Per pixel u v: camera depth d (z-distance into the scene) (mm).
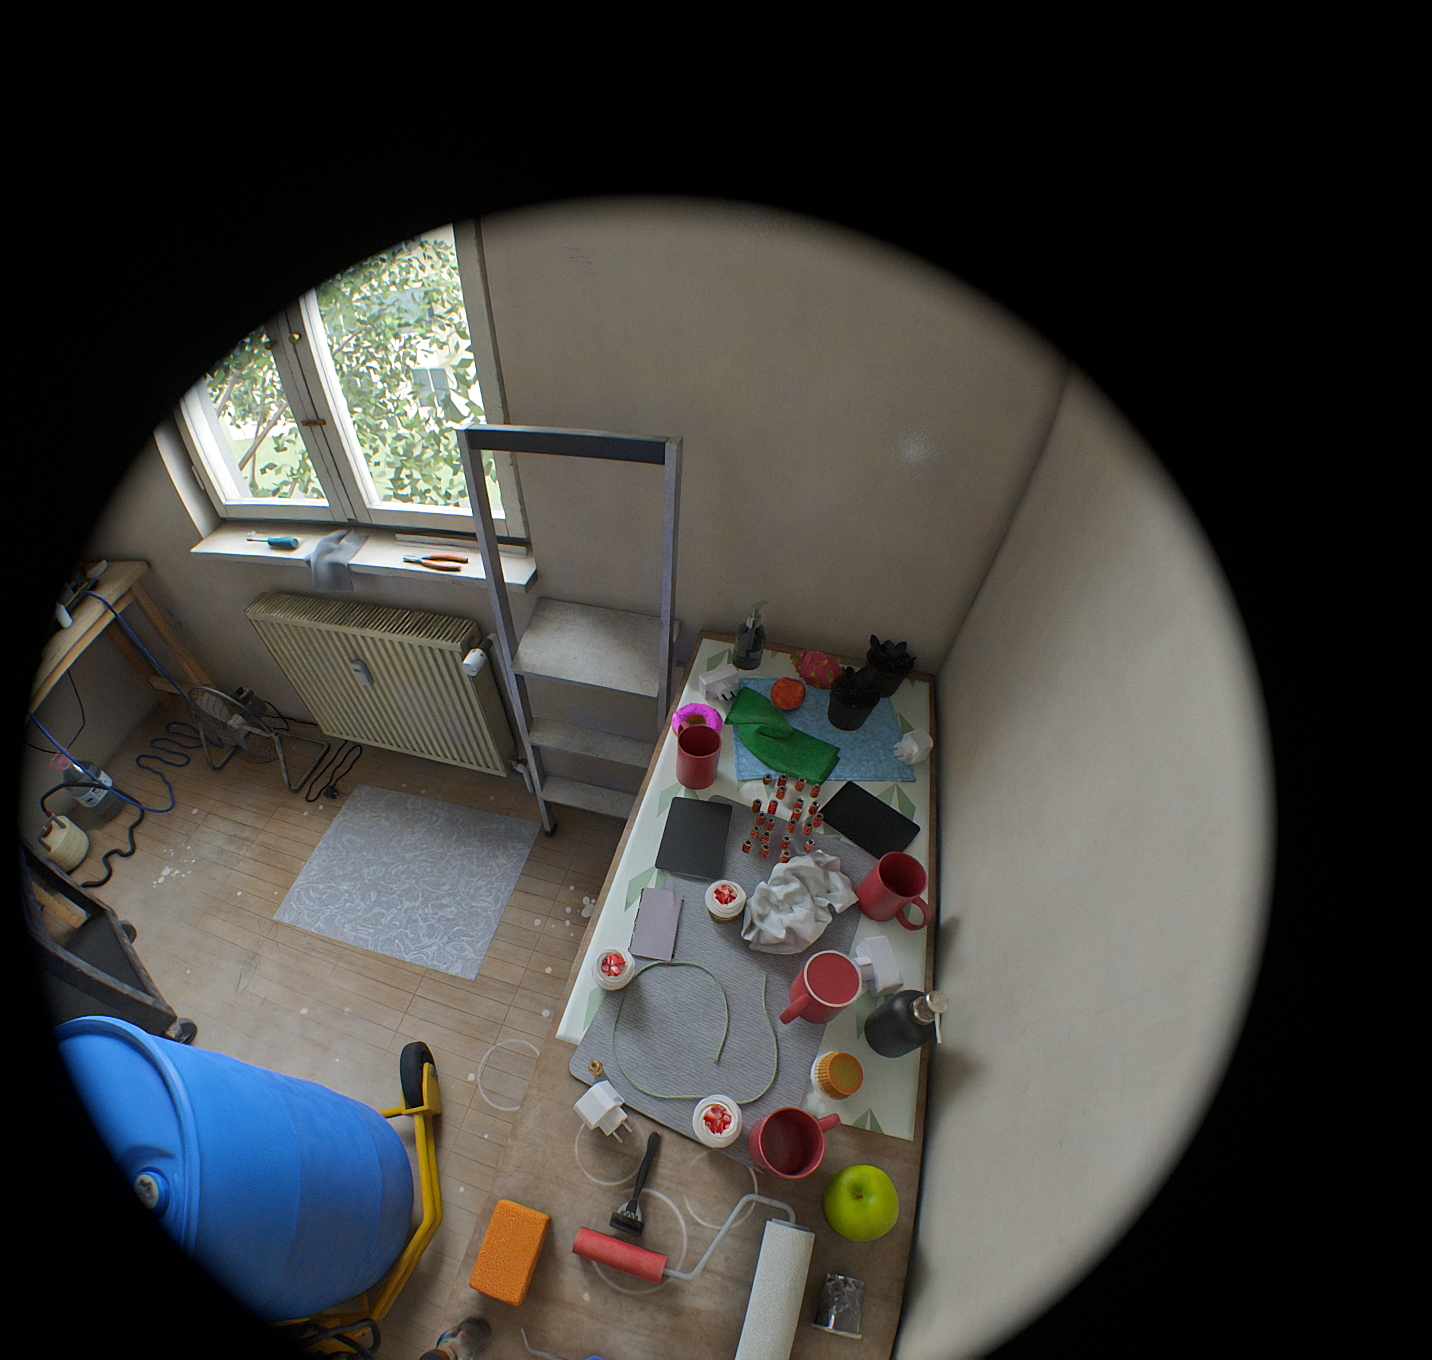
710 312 799
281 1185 762
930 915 821
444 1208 1316
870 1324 590
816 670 1137
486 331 959
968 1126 623
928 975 841
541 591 1386
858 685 1064
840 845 970
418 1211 1310
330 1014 1596
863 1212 591
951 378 771
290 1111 890
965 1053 688
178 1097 647
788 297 748
